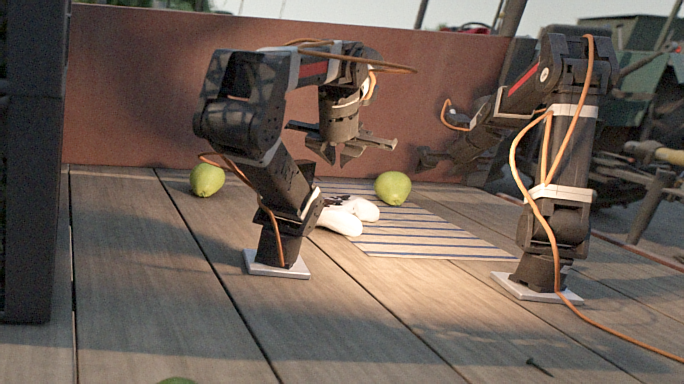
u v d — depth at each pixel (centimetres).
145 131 146.4
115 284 82.1
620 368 70.3
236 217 115.7
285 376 63.1
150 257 92.6
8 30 55.1
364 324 76.0
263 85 63.9
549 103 91.9
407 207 131.6
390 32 140.8
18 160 60.6
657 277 100.5
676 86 351.1
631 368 70.1
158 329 70.8
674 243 347.3
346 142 94.3
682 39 1664.6
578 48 93.3
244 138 65.6
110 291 79.9
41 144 60.0
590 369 69.2
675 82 352.9
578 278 97.3
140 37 136.9
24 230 63.9
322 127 92.8
